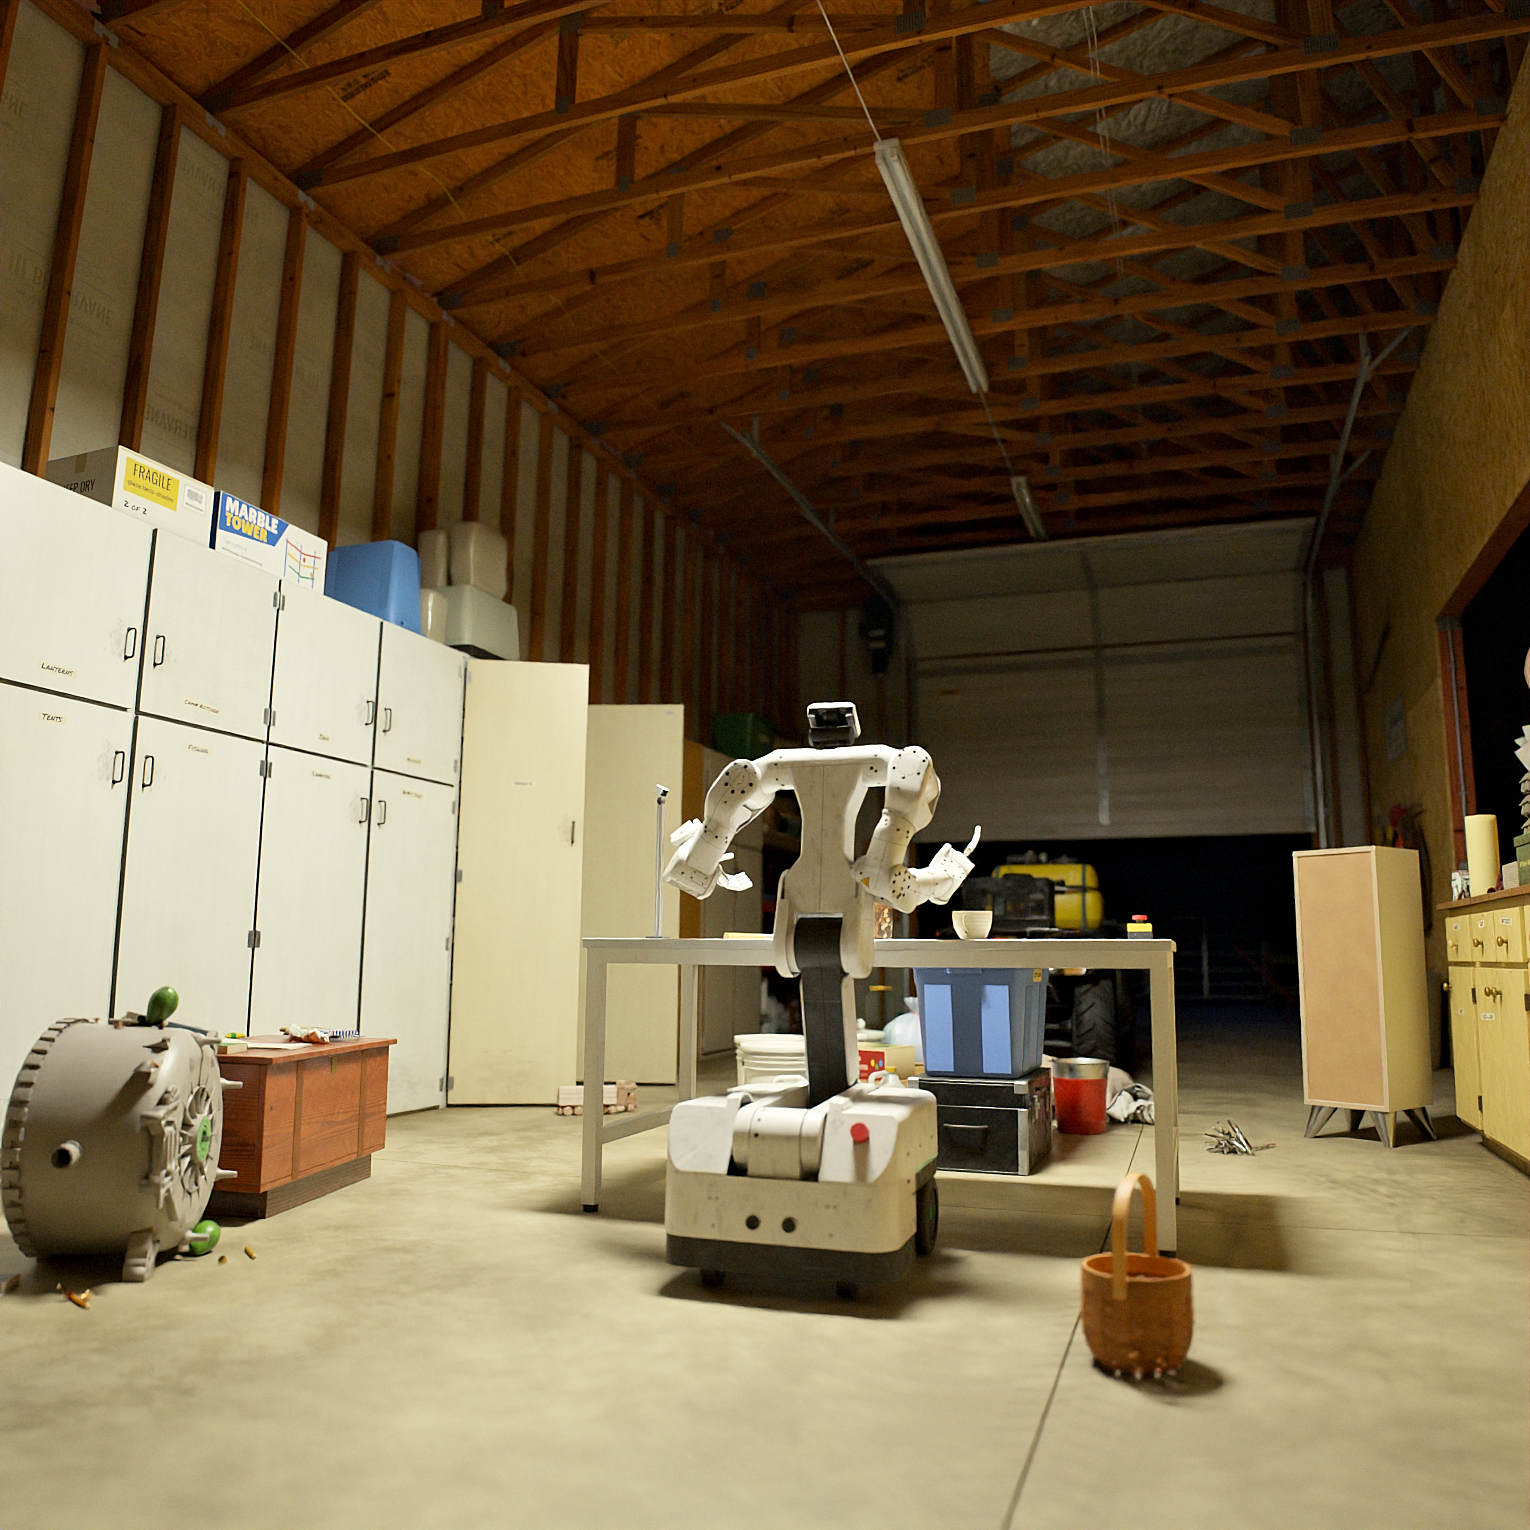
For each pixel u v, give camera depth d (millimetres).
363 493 6242
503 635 6164
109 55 4673
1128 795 11210
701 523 10688
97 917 3702
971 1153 3944
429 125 5783
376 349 6382
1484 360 5812
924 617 11810
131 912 3828
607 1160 4120
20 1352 1996
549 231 6710
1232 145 7601
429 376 6794
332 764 4794
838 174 6846
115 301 4757
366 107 5565
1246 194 6034
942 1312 2376
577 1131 4783
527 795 5696
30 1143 2436
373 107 5577
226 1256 2706
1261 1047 9318
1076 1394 1915
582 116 5229
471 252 6695
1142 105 7047
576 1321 2294
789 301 6821
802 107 5570
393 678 5193
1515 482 5417
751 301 6904
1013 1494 1548
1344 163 8227
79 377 4586
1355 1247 2870
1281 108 6653
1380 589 9416
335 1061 3443
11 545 3464
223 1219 3079
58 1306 2269
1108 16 6239
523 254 6746
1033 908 6676
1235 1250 2864
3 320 4269
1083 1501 1524
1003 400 8231
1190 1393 1911
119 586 3836
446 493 6961
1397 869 4630
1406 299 6853
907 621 11879
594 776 6727
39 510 3558
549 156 6202
